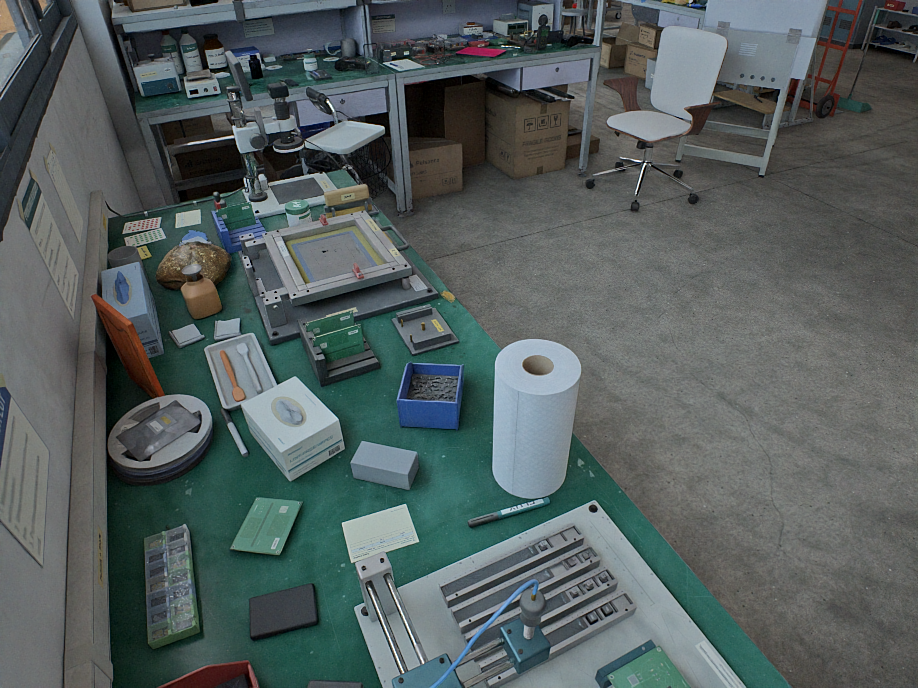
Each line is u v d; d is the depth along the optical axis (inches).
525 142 145.79
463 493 37.47
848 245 121.61
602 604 30.02
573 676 28.00
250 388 45.52
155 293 56.82
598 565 32.44
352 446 40.79
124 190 98.75
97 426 38.33
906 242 122.43
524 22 139.10
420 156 136.64
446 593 30.91
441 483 38.13
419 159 136.91
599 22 220.45
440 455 40.00
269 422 38.62
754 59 134.16
